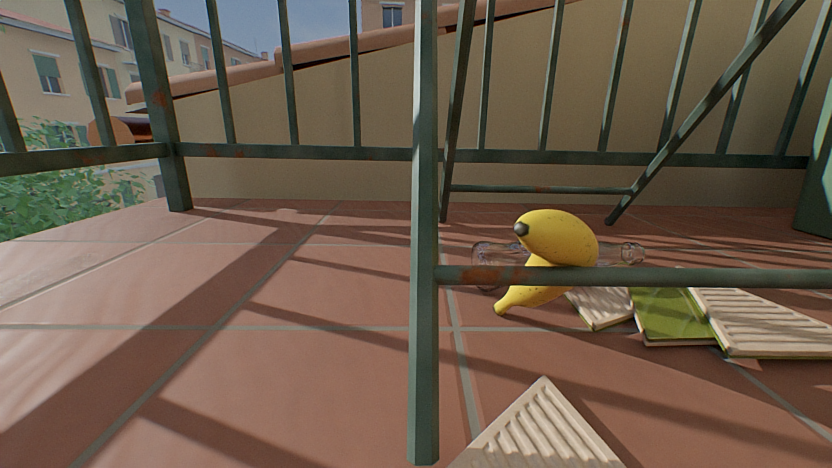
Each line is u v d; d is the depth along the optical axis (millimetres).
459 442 178
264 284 347
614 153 607
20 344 247
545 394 203
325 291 335
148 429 182
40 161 386
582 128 730
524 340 265
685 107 722
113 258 402
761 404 208
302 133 720
